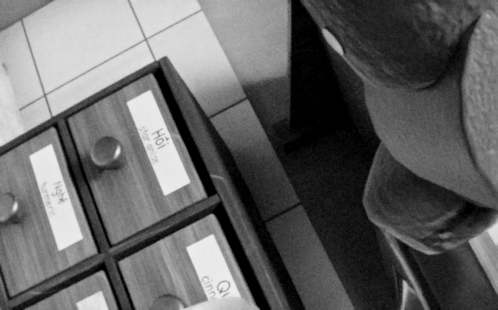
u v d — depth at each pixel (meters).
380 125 0.059
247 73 0.967
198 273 0.635
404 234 0.101
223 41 0.996
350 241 0.846
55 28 1.068
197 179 0.672
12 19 1.094
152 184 0.681
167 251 0.651
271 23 0.988
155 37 1.013
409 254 0.289
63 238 0.682
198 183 0.669
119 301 0.647
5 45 1.082
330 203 0.870
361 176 0.873
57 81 1.028
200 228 0.652
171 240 0.654
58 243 0.681
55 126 0.744
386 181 0.097
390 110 0.056
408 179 0.094
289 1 0.710
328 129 0.895
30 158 0.727
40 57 1.054
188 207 0.667
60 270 0.671
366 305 0.813
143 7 1.039
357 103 0.736
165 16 1.023
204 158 0.680
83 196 0.697
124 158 0.699
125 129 0.711
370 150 0.837
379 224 0.102
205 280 0.631
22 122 1.014
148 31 1.020
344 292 0.812
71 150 0.721
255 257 0.631
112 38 1.032
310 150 0.902
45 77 1.036
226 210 0.655
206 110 0.947
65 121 0.739
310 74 0.812
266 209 0.874
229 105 0.941
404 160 0.059
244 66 0.972
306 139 0.894
